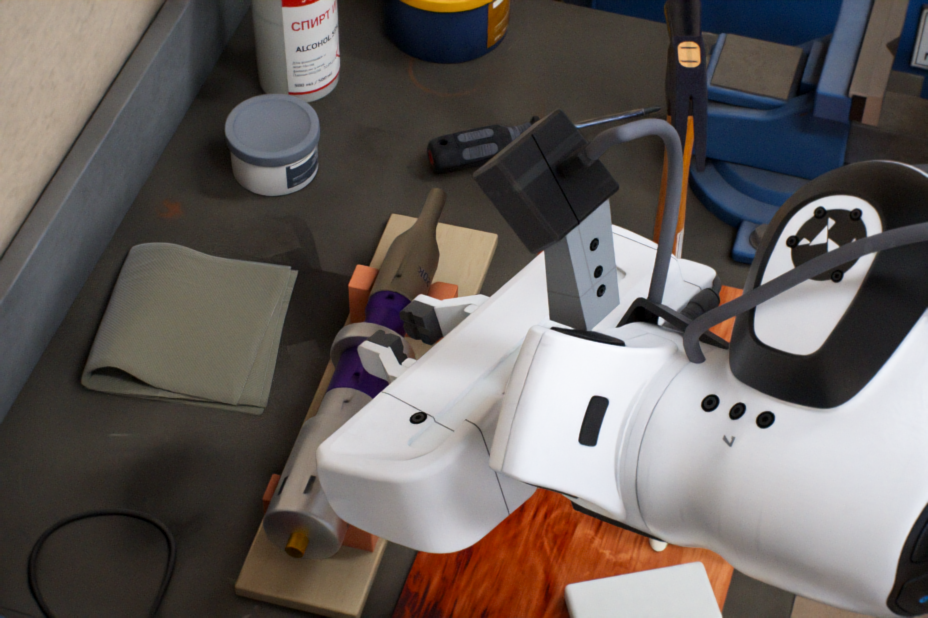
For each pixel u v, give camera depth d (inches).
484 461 35.60
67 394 62.04
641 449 33.78
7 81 58.47
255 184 67.37
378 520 36.13
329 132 69.72
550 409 33.31
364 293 62.01
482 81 71.47
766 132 65.40
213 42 71.25
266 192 67.50
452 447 35.11
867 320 31.80
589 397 33.65
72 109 63.32
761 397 32.87
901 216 32.21
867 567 31.25
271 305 64.11
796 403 32.38
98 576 57.66
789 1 102.21
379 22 73.53
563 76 71.67
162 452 60.59
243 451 60.63
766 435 32.43
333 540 55.39
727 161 66.85
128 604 57.04
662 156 69.03
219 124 69.96
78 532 58.66
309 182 68.00
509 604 56.91
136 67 65.99
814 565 31.82
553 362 33.23
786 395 32.45
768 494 32.11
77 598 57.17
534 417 33.24
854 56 63.79
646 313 36.17
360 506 36.19
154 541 58.46
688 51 56.15
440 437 36.12
